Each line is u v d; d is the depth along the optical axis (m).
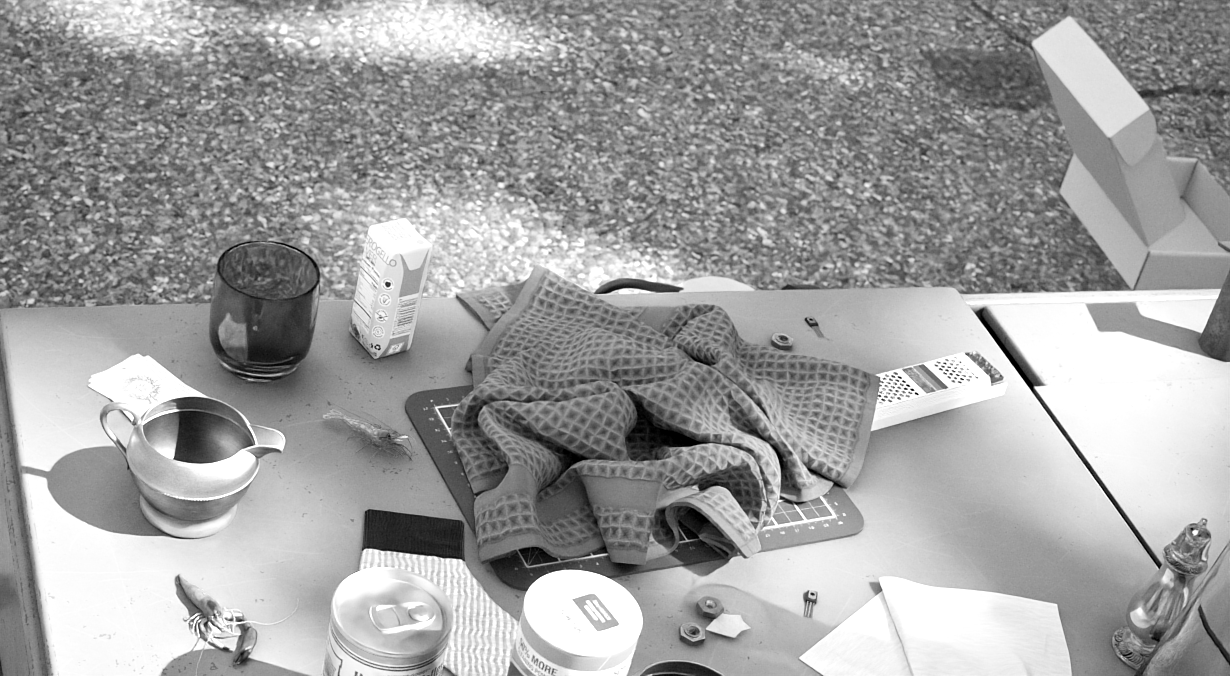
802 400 1.605
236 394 1.491
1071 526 1.573
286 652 1.292
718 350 1.546
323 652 1.299
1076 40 3.832
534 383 1.544
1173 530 1.617
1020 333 1.814
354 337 1.578
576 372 1.542
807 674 1.377
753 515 1.477
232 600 1.319
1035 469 1.625
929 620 1.435
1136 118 3.627
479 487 1.450
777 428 1.537
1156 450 1.704
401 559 1.379
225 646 1.285
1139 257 3.867
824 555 1.483
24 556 1.330
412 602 1.201
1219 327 1.837
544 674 1.109
